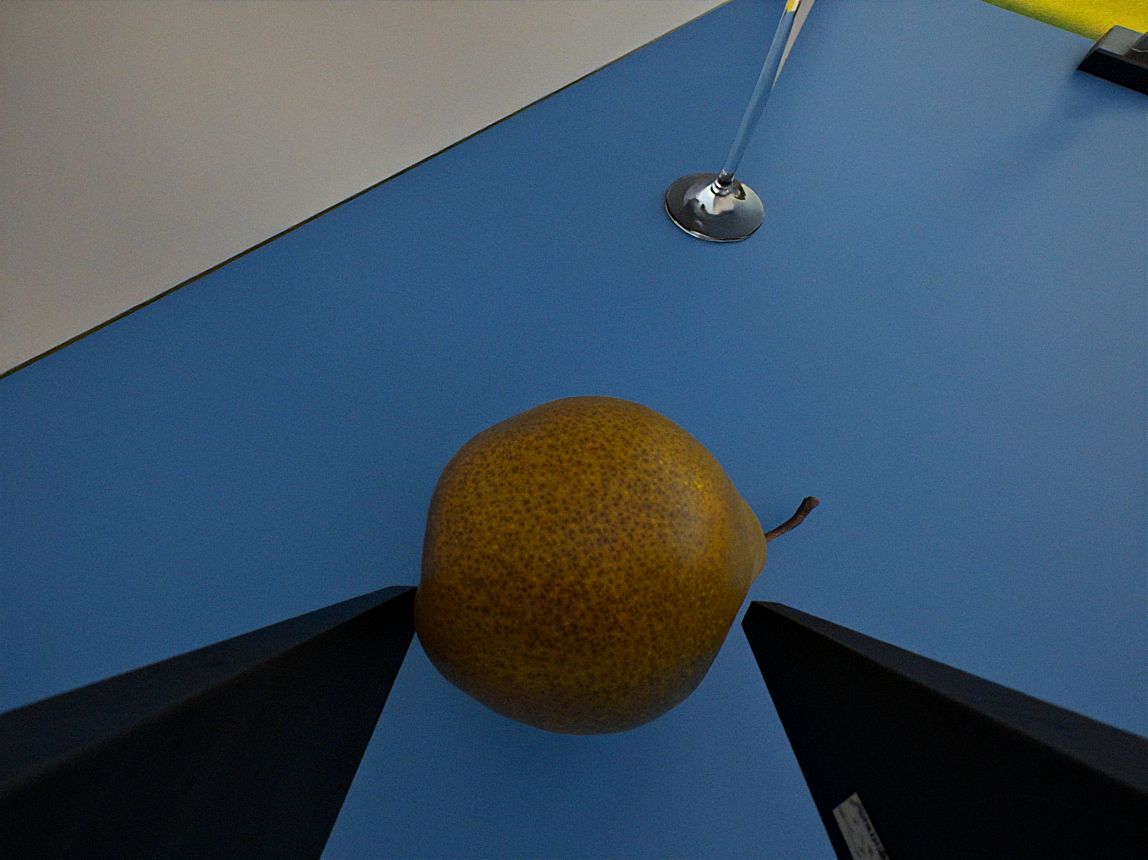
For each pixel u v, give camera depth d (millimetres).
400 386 151
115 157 130
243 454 137
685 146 226
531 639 56
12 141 114
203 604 117
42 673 108
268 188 167
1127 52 275
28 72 109
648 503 60
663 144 226
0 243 125
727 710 112
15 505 126
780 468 144
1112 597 131
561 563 56
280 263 174
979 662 121
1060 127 253
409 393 150
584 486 60
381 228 186
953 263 195
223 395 146
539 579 56
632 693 59
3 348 141
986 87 270
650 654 58
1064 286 192
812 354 167
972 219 210
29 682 107
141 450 136
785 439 150
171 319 159
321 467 136
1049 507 143
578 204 200
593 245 189
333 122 168
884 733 51
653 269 184
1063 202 220
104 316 155
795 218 204
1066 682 120
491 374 155
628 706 60
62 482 130
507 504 61
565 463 63
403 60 172
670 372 160
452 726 108
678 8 274
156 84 127
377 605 69
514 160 213
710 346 166
